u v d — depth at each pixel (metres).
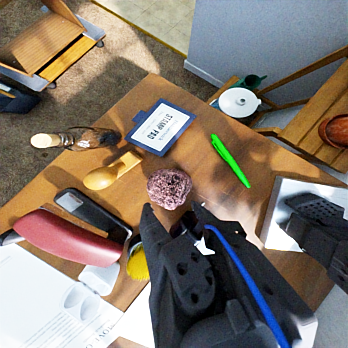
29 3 0.910
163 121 0.181
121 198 0.188
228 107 0.425
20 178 0.854
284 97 0.727
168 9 0.988
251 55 0.586
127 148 0.192
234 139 0.206
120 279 0.182
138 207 0.189
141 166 0.192
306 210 0.175
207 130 0.203
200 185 0.198
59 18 0.757
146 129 0.179
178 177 0.160
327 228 0.150
